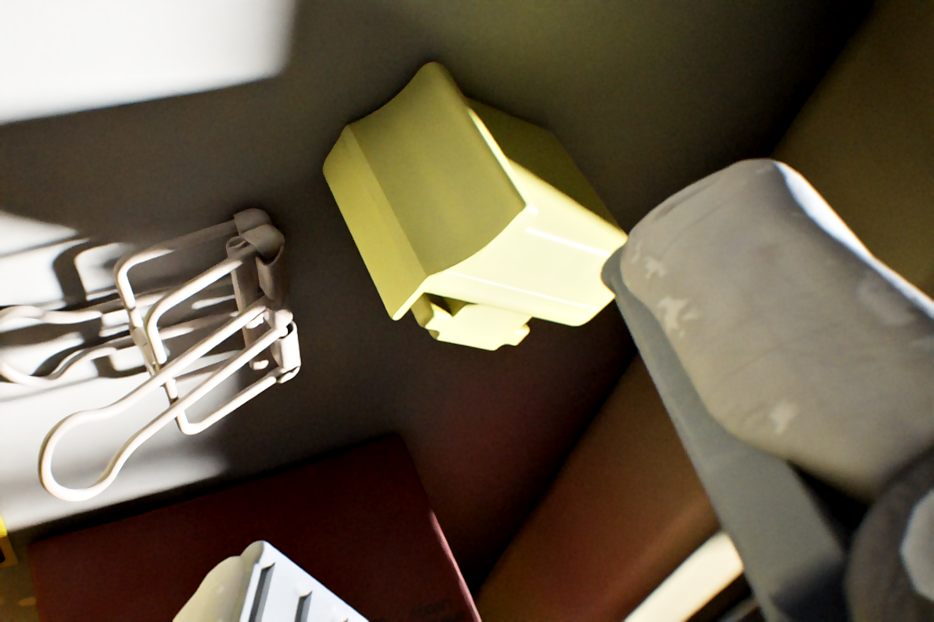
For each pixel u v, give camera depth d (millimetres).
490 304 110
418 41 110
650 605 186
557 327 171
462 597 163
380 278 108
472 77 117
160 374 121
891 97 114
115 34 98
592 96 126
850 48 119
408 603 163
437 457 199
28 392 141
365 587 166
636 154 139
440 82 110
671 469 165
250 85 108
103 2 94
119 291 123
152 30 99
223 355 148
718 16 121
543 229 102
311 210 128
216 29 101
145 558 171
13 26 94
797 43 130
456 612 162
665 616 197
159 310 114
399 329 157
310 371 159
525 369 180
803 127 128
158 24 98
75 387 143
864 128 119
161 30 99
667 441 165
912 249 115
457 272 102
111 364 141
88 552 172
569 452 218
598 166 138
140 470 168
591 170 139
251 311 126
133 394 119
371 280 144
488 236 100
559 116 127
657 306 55
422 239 104
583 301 115
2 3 91
